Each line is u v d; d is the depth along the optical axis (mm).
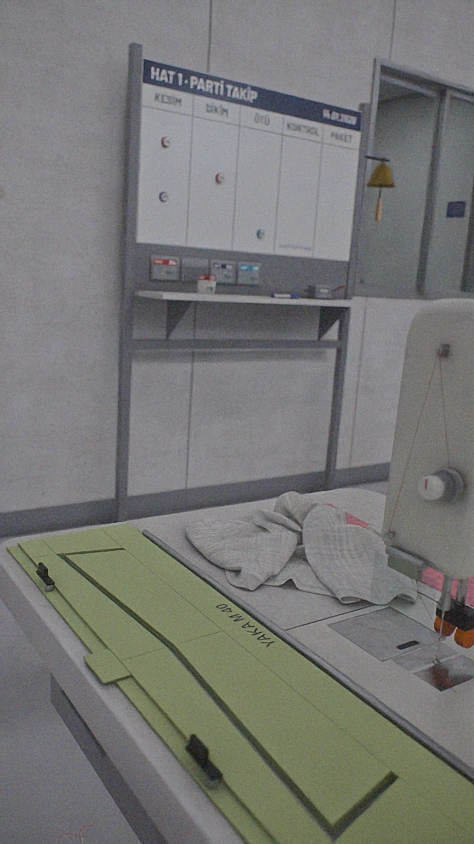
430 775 419
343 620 626
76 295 2706
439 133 3641
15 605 662
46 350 2686
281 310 3260
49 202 2577
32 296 2614
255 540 736
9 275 2552
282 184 2977
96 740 529
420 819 384
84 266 2700
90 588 641
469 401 464
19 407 2674
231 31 2832
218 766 419
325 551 739
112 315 2805
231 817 384
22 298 2595
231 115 2777
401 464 518
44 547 728
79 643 559
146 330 2901
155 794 426
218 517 871
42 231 2584
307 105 2964
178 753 433
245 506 920
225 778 410
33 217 2556
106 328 2802
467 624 549
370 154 3347
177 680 505
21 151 2486
